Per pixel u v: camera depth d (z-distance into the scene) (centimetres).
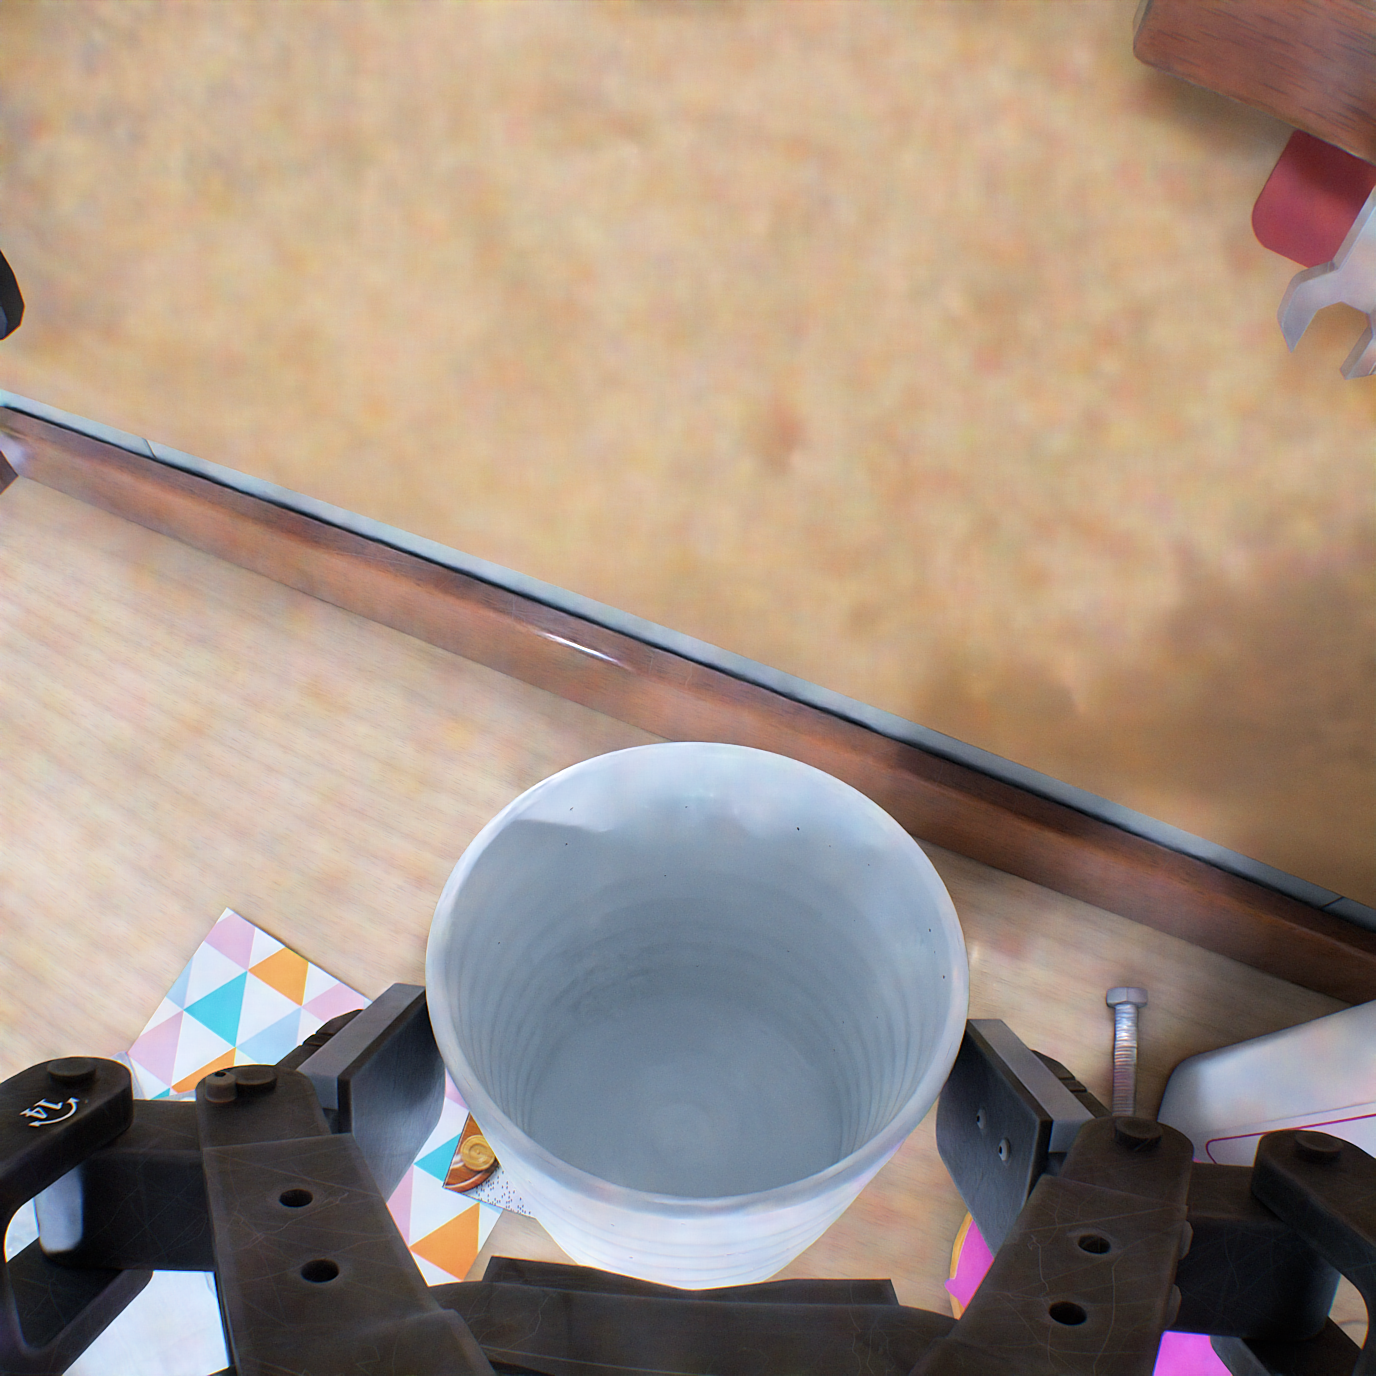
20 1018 31.0
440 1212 29.2
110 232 26.0
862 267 18.4
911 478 23.0
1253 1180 7.2
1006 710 29.5
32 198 25.6
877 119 15.4
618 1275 5.8
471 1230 29.0
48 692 39.1
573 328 23.1
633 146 17.9
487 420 27.7
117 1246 6.9
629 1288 5.7
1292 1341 6.4
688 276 20.4
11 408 43.2
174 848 35.8
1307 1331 6.4
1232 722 25.1
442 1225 29.0
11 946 32.5
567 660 37.9
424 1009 11.3
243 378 30.5
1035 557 23.4
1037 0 12.3
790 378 21.9
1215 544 20.3
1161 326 16.5
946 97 14.5
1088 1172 7.1
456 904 12.1
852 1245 30.0
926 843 38.9
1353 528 18.0
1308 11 9.1
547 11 15.6
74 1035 31.1
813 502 25.2
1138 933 37.2
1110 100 13.2
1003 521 22.9
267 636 41.8
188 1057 31.0
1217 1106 28.6
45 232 27.0
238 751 38.4
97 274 28.2
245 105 19.9
